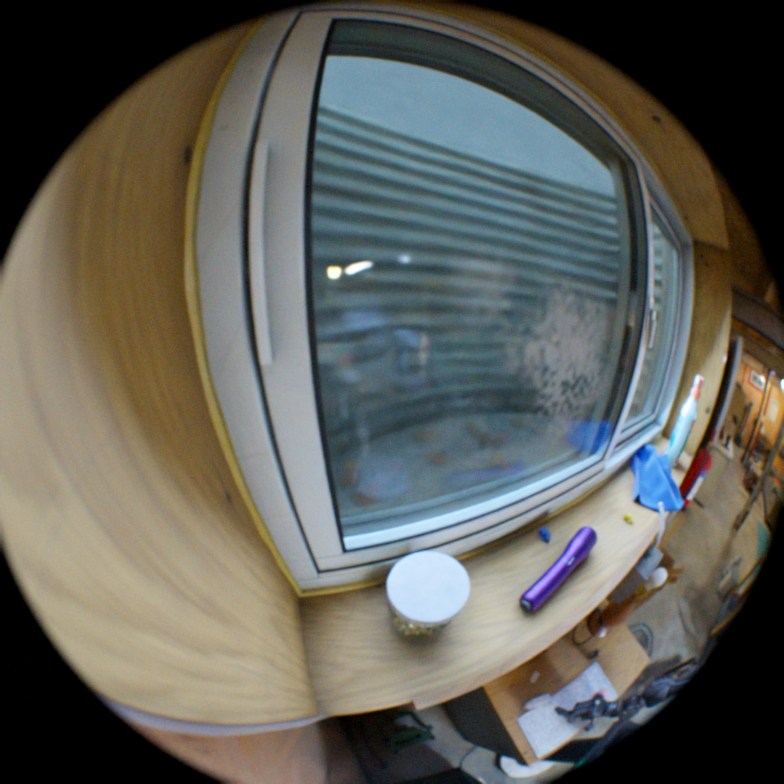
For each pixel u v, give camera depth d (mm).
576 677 289
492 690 360
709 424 808
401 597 173
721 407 570
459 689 137
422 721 581
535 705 244
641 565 239
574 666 334
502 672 146
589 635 418
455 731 481
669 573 599
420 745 413
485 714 335
